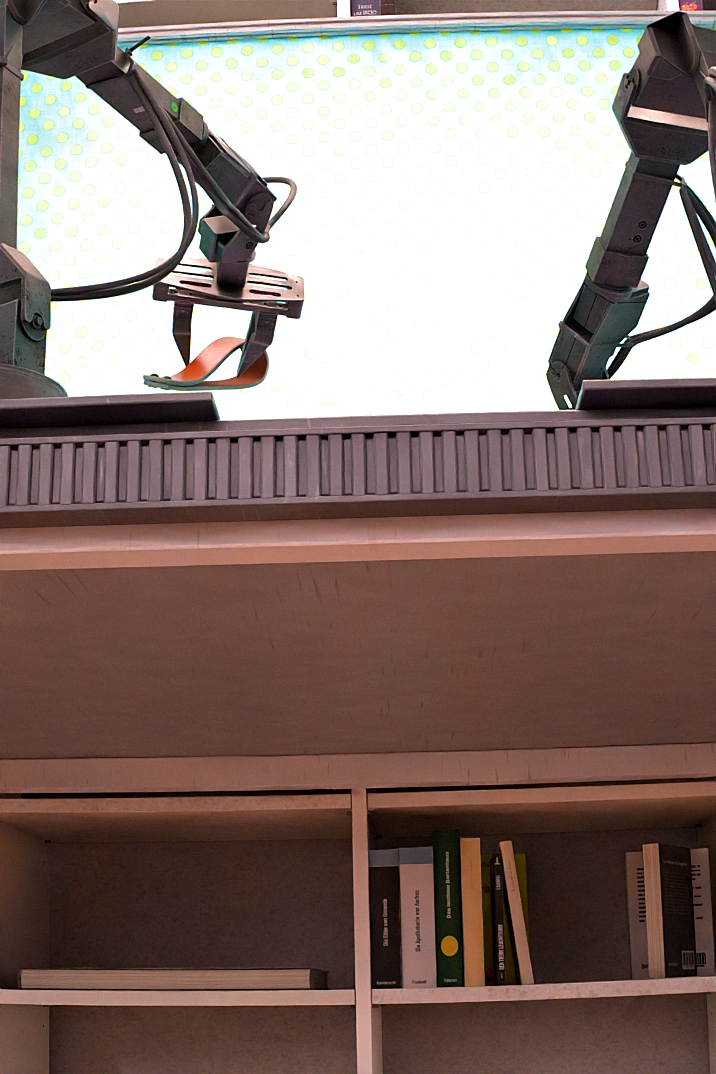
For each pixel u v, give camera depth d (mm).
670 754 1844
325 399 2042
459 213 2115
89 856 2399
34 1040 2198
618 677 1452
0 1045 2019
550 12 2185
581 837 2370
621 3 2384
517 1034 2288
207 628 1230
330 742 1777
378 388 2044
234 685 1451
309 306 2082
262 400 2045
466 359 2052
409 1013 2306
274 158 2150
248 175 1418
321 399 2042
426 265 2094
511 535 877
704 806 2076
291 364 2058
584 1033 2283
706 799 1999
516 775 1844
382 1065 2251
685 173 2123
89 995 1927
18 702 1520
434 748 1834
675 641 1310
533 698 1543
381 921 1944
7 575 1071
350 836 2326
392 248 2103
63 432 907
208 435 857
